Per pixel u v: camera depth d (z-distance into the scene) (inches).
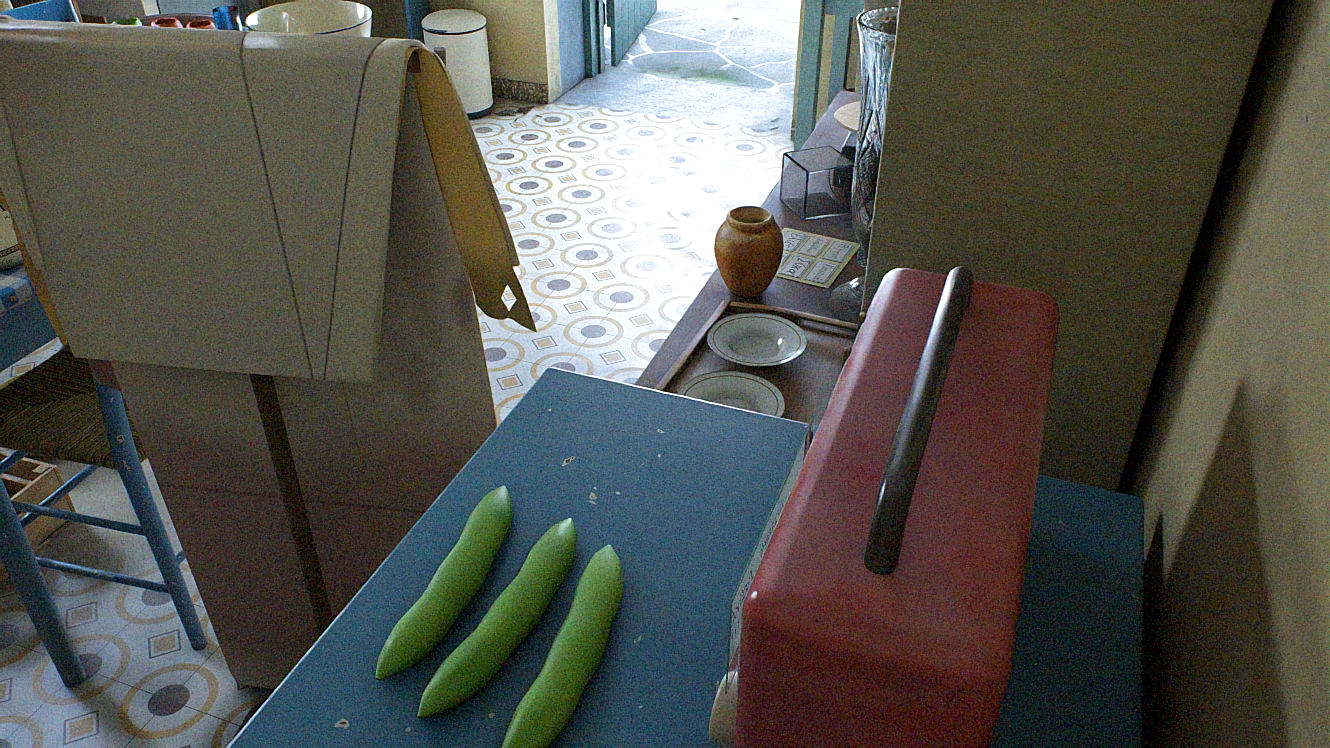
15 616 80.63
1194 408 23.70
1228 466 19.36
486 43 163.70
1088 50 24.25
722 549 23.59
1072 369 28.64
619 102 173.11
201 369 56.81
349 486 60.44
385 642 20.77
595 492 25.18
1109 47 24.06
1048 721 19.81
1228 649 16.73
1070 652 21.18
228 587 67.65
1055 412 29.52
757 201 141.98
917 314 20.52
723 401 44.93
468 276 51.41
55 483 86.59
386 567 23.10
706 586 22.65
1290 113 20.56
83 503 91.31
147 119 46.04
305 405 57.22
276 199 47.33
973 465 16.71
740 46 197.91
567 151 156.05
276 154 46.05
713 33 204.63
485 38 162.99
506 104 172.21
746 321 49.42
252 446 59.71
